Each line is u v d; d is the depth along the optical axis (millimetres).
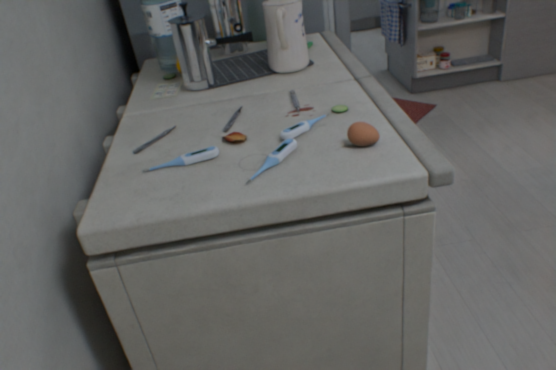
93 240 748
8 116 769
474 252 1963
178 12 1292
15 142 777
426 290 888
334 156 837
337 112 984
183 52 1152
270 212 761
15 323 687
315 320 894
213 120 1037
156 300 824
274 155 833
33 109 863
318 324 901
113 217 759
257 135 947
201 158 872
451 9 3207
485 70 3380
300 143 895
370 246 818
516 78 3396
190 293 825
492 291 1776
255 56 1385
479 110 3054
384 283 867
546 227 2038
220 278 815
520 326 1630
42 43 953
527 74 3390
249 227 772
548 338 1577
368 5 4769
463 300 1757
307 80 1174
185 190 802
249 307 858
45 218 836
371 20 4914
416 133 872
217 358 916
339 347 941
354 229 795
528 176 2372
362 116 961
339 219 790
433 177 764
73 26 1156
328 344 933
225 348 905
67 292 873
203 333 878
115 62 1490
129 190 825
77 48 1158
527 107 3007
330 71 1208
